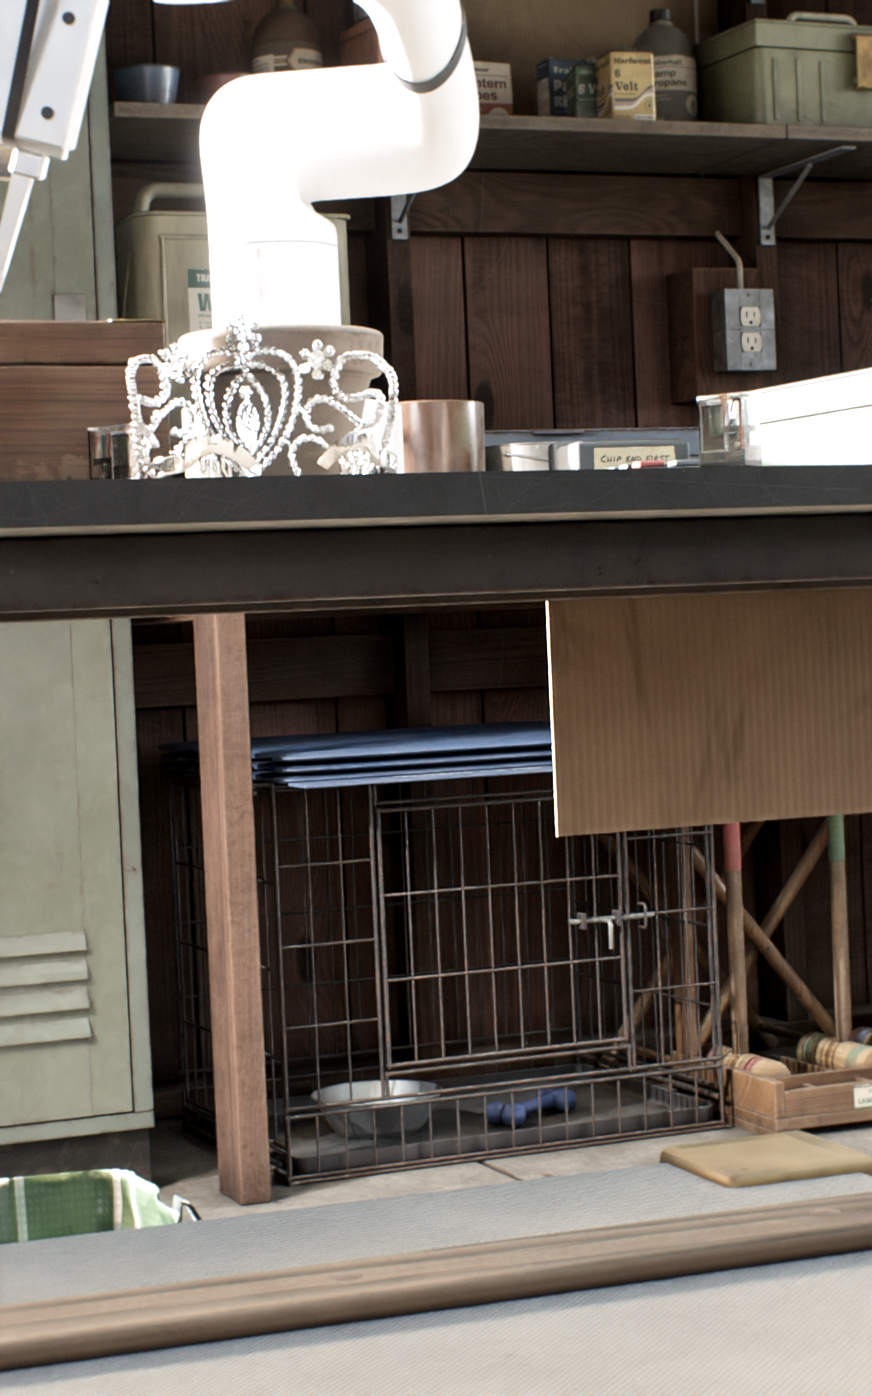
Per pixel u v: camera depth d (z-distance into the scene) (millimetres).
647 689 2022
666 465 1726
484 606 3779
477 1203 728
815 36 3733
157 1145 3456
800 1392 539
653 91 3626
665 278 4035
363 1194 3102
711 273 3963
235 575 1179
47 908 3108
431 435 1840
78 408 1363
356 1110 3197
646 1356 570
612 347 4002
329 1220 715
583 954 3986
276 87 1602
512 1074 3732
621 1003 4010
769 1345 575
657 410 4031
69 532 1123
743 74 3725
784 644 2068
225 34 3767
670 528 1262
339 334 1407
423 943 3788
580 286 3981
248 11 3780
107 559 1157
